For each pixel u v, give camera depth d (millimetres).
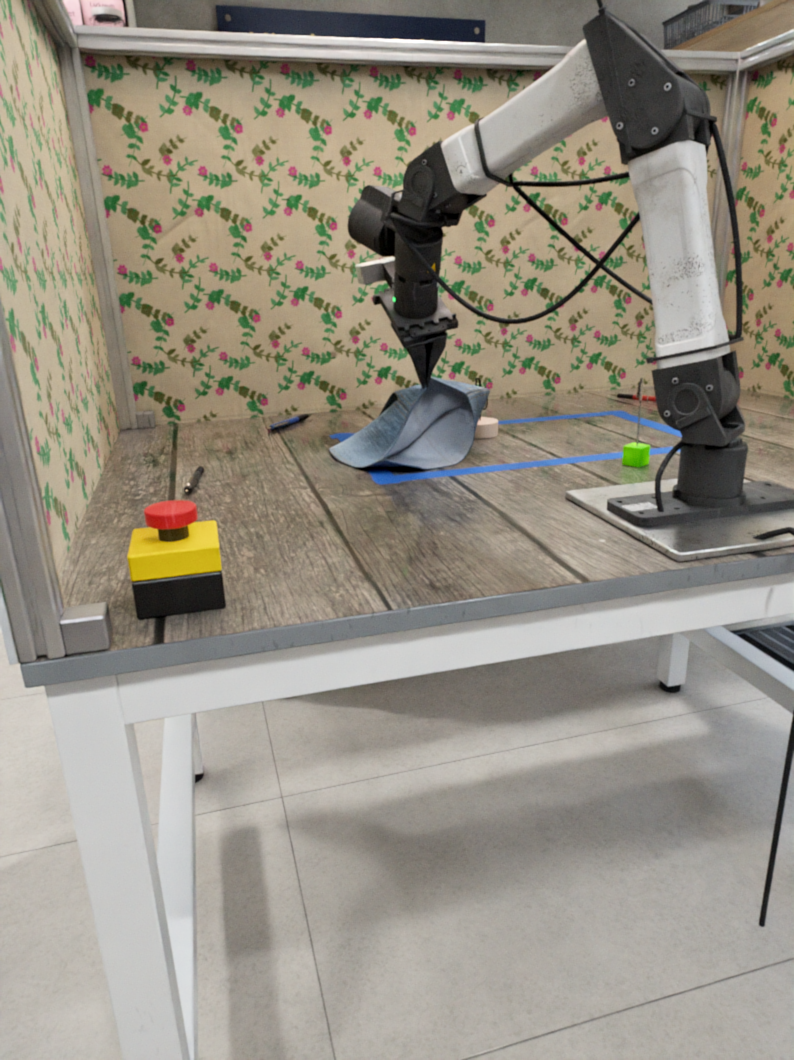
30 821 1461
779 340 1415
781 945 1147
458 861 1324
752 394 1459
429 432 1051
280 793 1512
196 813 1465
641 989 1084
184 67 1198
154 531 615
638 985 1090
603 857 1323
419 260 855
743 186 1460
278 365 1383
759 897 1232
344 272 1361
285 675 588
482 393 1024
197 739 1521
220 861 1343
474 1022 1044
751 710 1739
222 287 1315
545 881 1275
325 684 600
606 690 1838
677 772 1536
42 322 748
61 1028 1058
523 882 1275
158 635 554
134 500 897
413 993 1088
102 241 1219
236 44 1187
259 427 1306
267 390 1392
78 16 2633
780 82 1348
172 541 589
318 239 1331
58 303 853
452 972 1118
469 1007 1065
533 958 1136
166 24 2855
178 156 1235
